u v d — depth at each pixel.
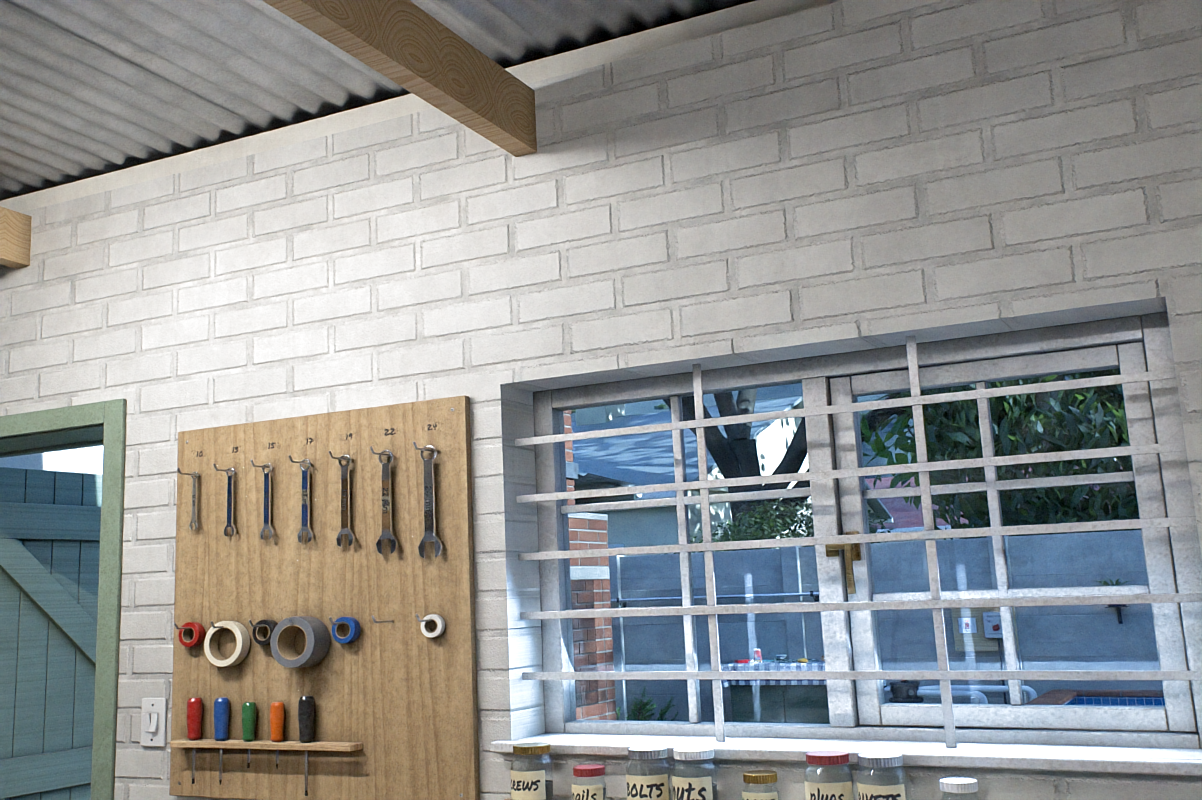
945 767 1.937
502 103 2.378
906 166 2.111
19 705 3.572
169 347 2.879
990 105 2.059
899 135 2.125
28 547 3.662
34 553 3.676
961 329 2.077
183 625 2.669
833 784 1.905
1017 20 2.060
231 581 2.654
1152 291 1.899
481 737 2.335
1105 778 1.831
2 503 3.588
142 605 2.796
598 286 2.361
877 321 2.094
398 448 2.499
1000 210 2.025
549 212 2.439
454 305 2.514
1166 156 1.919
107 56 2.513
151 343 2.908
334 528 2.545
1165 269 1.895
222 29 2.400
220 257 2.844
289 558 2.589
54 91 2.667
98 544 3.869
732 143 2.272
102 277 3.021
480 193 2.525
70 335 3.044
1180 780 1.786
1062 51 2.017
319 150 2.750
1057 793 1.858
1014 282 1.997
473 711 2.329
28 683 3.605
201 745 2.572
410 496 2.468
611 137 2.397
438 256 2.551
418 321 2.551
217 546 2.688
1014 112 2.039
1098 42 1.993
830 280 2.144
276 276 2.755
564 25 2.391
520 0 2.324
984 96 2.066
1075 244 1.962
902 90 2.134
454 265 2.529
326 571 2.539
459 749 2.328
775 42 2.262
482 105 2.311
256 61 2.530
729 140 2.276
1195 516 1.867
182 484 2.764
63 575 3.749
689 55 2.342
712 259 2.256
